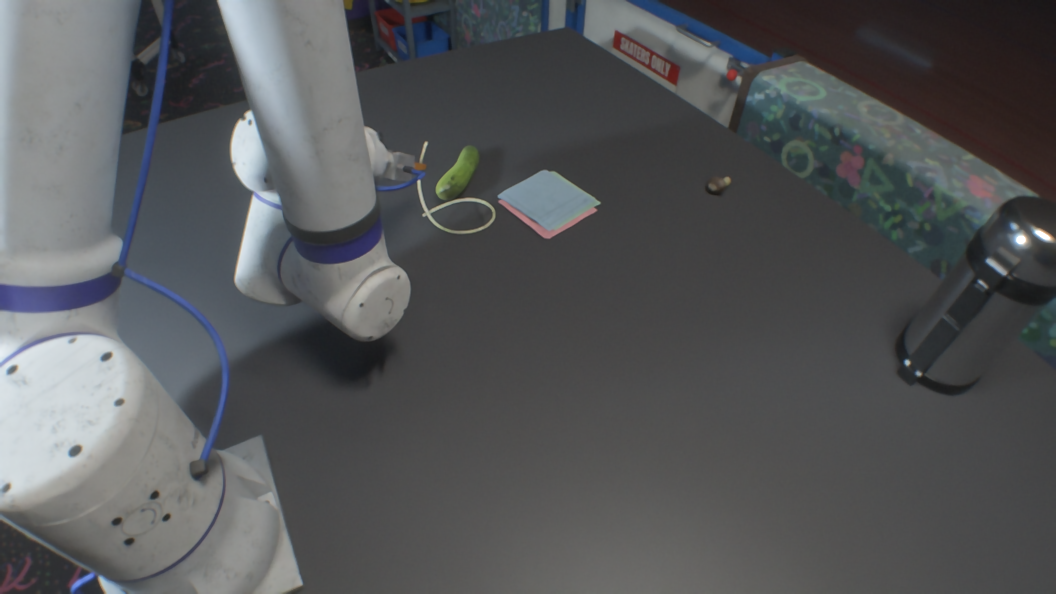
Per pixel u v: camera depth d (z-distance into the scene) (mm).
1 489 332
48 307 439
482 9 2728
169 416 436
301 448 677
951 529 593
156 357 771
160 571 455
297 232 546
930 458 659
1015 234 567
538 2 2535
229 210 1010
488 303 849
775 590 558
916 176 1145
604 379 752
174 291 864
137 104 3208
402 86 1352
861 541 590
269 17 392
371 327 636
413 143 1166
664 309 841
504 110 1265
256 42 406
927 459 658
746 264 911
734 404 723
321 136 472
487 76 1389
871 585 555
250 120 615
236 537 526
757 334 806
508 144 1162
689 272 897
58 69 380
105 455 361
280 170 495
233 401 723
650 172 1094
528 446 683
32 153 393
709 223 985
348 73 465
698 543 597
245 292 700
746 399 728
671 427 700
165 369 757
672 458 670
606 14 2191
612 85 1358
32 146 391
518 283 879
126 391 391
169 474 426
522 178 1077
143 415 396
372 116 1248
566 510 626
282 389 738
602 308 842
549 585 568
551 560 586
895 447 672
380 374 757
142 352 777
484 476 655
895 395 728
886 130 1247
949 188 1095
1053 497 610
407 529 609
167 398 448
